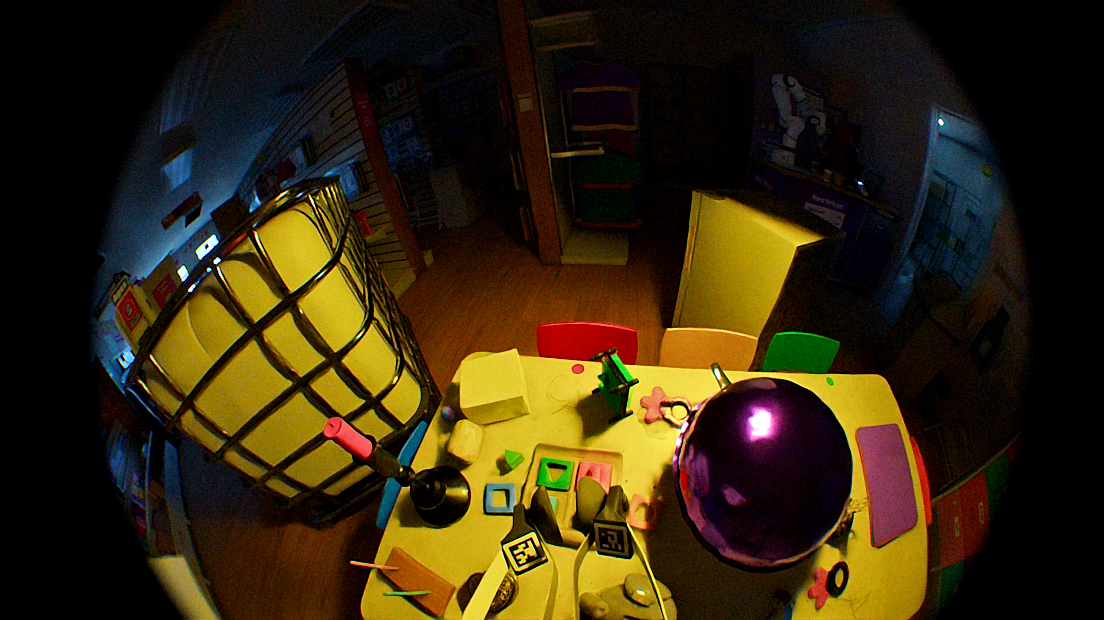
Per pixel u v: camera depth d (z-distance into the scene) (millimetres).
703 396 548
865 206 1022
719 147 2953
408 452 543
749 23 1421
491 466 494
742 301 783
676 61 2341
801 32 947
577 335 795
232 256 307
